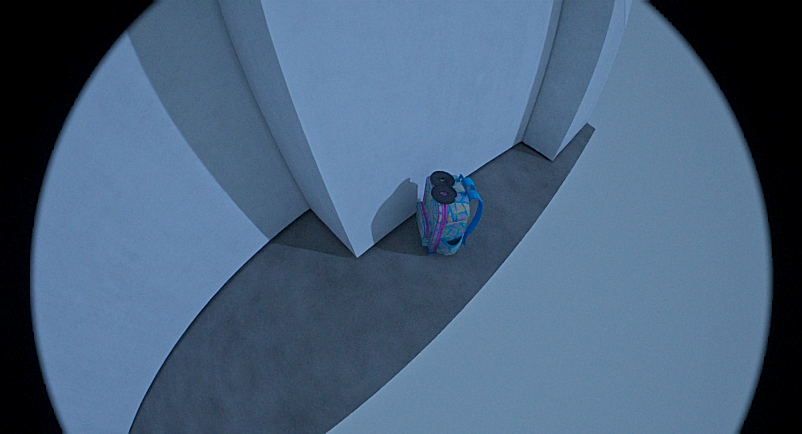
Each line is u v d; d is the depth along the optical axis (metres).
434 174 0.944
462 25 0.406
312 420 0.912
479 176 1.555
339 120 0.543
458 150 1.160
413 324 1.113
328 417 0.922
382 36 0.355
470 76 0.694
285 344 1.082
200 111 0.440
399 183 1.026
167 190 0.541
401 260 1.265
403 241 1.318
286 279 1.247
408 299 1.168
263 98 0.524
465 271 1.222
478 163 1.492
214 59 0.293
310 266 1.276
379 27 0.320
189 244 0.826
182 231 0.743
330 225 1.234
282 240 1.372
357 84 0.470
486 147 1.378
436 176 0.941
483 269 1.223
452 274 1.217
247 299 1.201
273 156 0.940
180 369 0.975
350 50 0.353
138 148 0.274
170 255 0.738
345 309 1.158
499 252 1.265
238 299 1.203
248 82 0.503
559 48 0.669
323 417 0.921
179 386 0.916
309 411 0.932
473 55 0.580
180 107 0.341
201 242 0.895
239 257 1.213
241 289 1.232
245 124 0.676
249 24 0.166
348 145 0.648
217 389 0.947
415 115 0.730
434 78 0.611
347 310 1.155
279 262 1.300
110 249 0.336
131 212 0.398
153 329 0.788
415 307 1.149
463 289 1.178
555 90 1.054
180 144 0.465
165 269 0.742
